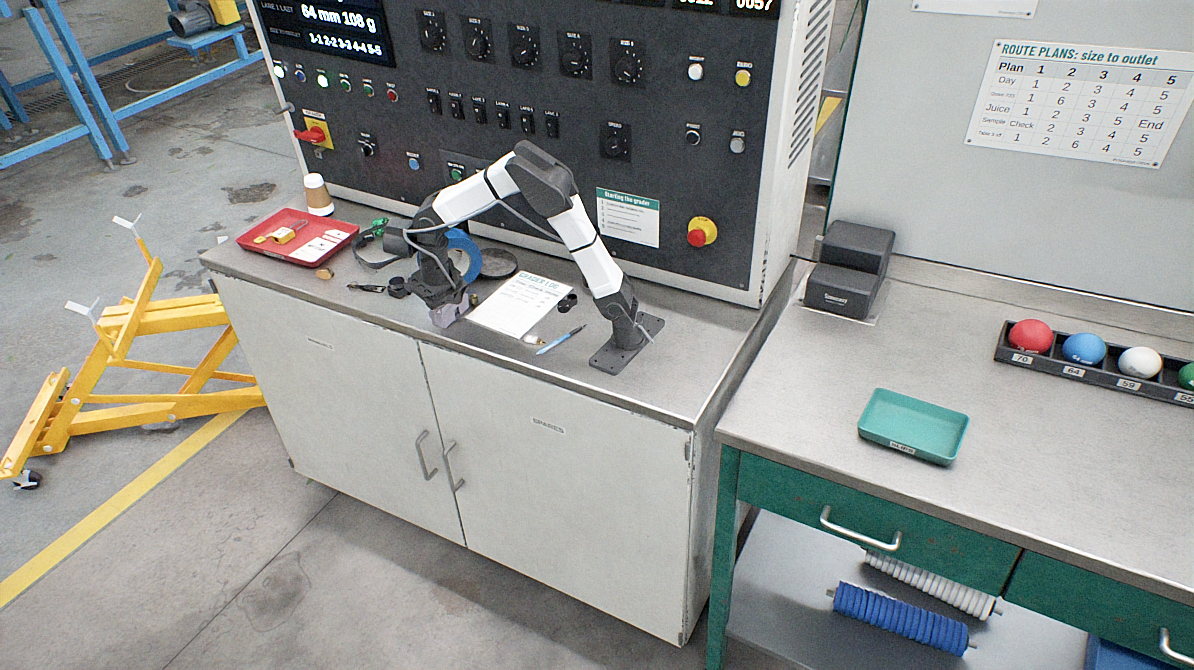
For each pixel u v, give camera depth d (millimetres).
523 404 1699
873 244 1657
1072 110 1426
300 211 2089
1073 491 1309
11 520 2558
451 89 1759
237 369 3059
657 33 1449
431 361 1773
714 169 1553
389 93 1844
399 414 1981
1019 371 1527
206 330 3257
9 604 2327
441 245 1552
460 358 1712
